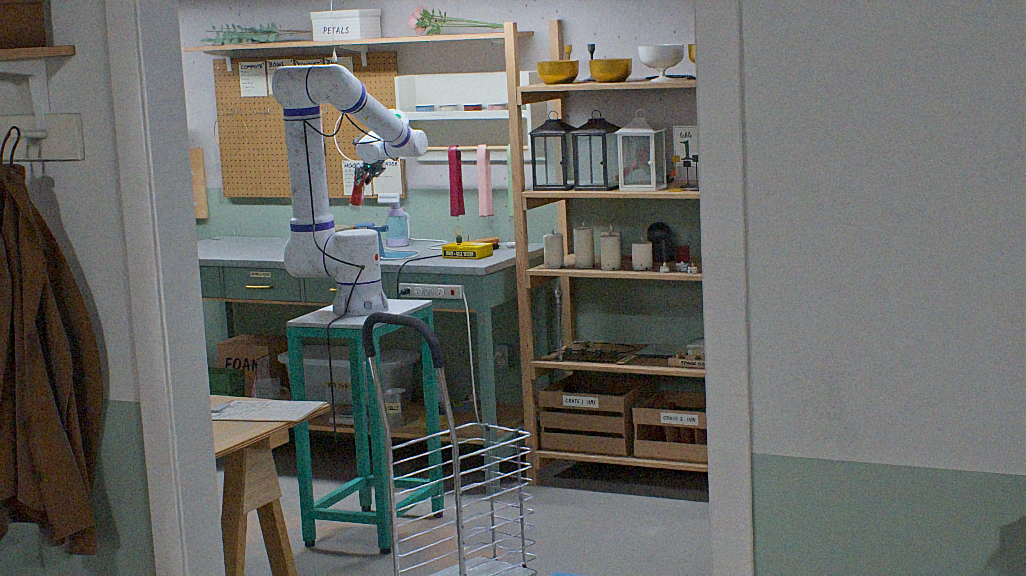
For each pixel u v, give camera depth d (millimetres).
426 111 6719
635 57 6359
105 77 3103
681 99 6302
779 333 2568
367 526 5998
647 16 6307
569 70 6128
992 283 2401
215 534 3294
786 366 2572
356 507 6239
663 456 6150
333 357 6960
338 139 7028
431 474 6031
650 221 6450
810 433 2573
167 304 3137
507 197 6725
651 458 6186
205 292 6779
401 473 6674
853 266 2494
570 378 6579
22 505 3218
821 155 2487
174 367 3162
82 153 3151
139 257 3125
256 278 6645
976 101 2367
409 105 6782
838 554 2586
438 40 6496
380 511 5647
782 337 2567
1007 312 2399
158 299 3123
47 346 3145
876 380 2508
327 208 5790
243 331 7474
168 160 3126
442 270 6209
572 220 6606
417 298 6307
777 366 2579
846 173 2474
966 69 2365
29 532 3407
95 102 3125
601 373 6666
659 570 5374
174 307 3156
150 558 3262
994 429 2437
